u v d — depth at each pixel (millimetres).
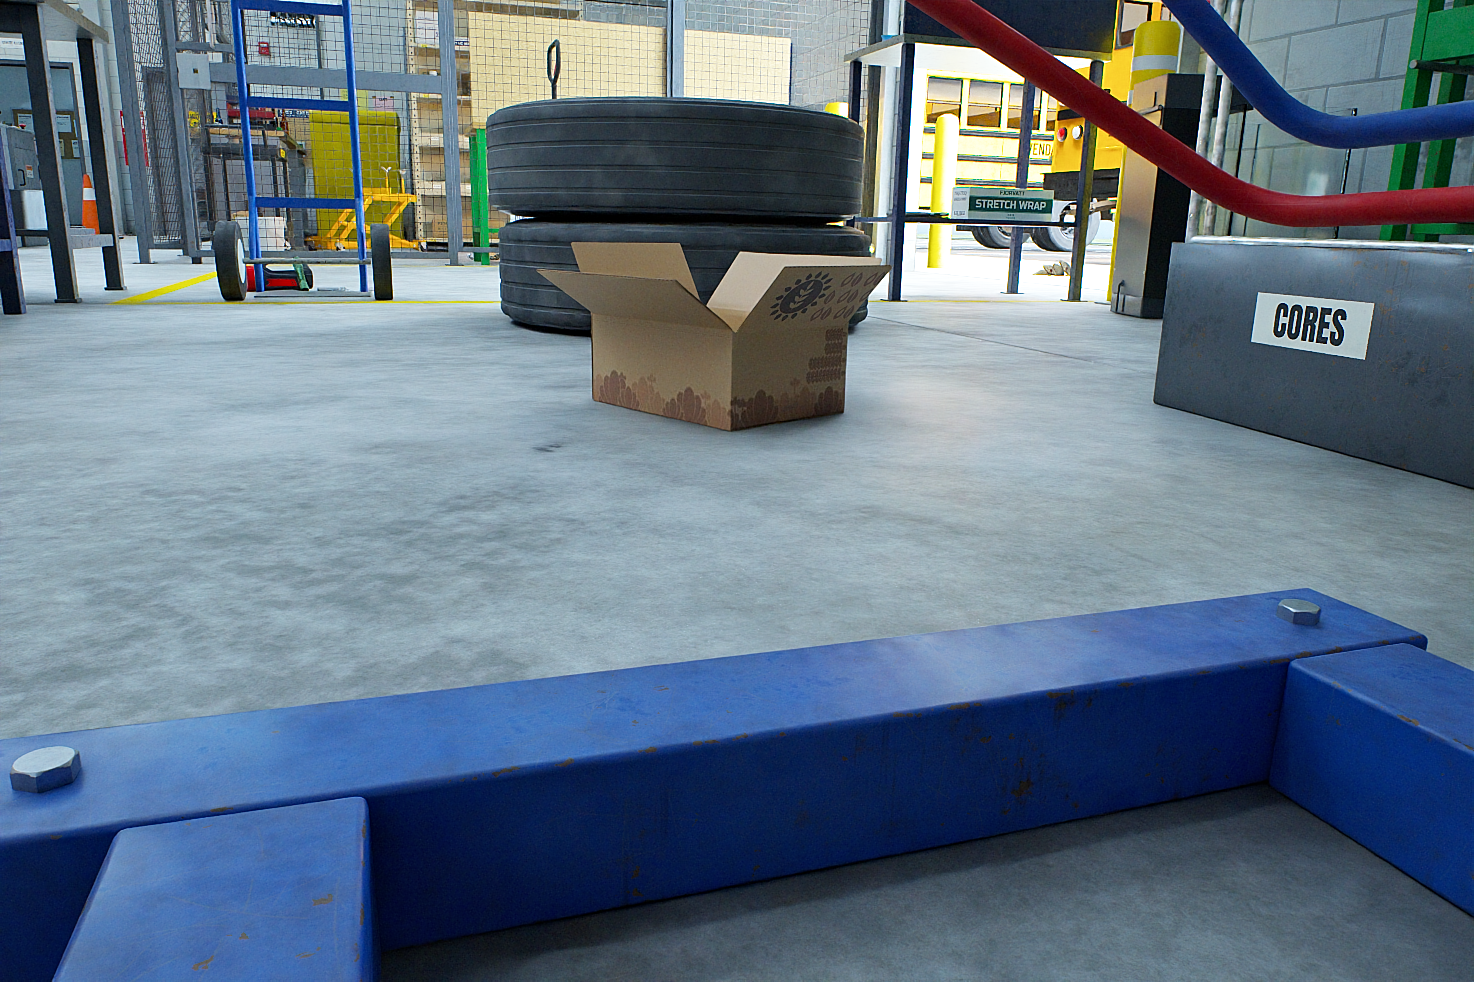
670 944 388
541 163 2409
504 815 379
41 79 2966
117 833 336
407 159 11160
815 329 1444
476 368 1900
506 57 6129
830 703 435
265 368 1844
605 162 2335
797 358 1430
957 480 1127
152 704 568
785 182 2411
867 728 422
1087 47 3950
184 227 5795
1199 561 864
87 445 1200
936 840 449
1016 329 2926
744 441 1306
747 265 1702
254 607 714
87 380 1671
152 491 1007
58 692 579
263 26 13633
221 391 1592
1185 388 1599
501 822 379
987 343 2534
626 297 1395
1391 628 532
